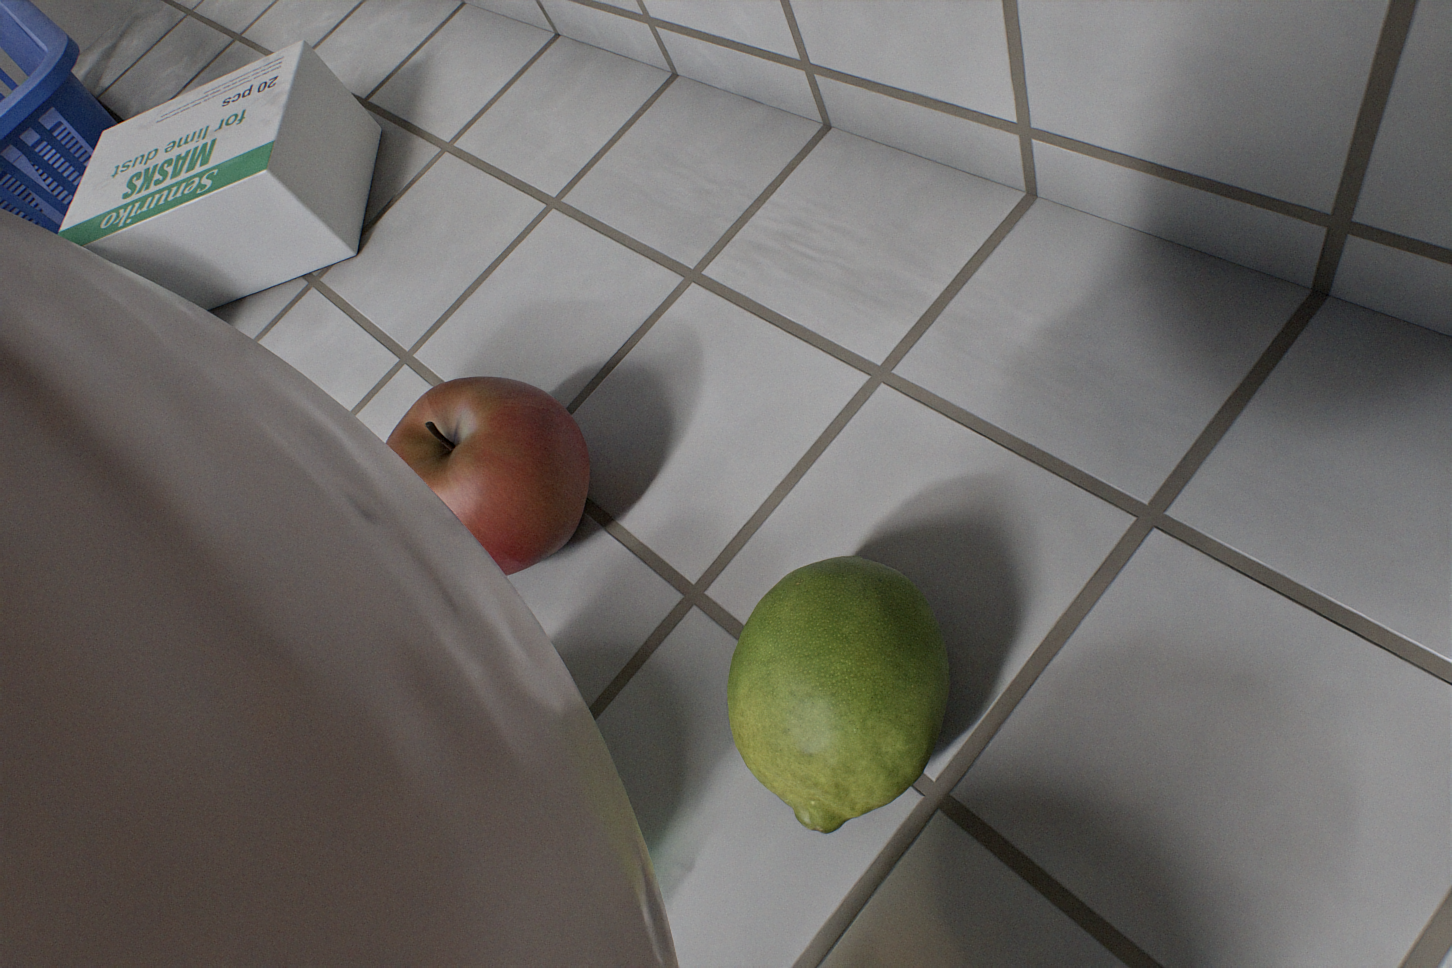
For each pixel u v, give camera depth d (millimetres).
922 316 318
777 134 390
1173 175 271
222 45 651
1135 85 254
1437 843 201
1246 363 267
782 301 345
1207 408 265
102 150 488
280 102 438
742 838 256
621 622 304
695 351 349
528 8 491
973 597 264
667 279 373
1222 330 275
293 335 450
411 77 529
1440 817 203
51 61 511
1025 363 294
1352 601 229
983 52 284
